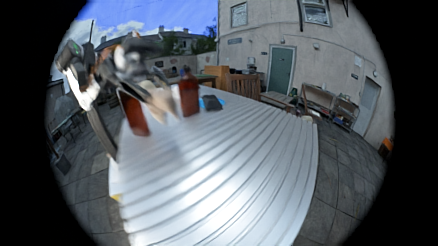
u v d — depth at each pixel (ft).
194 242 0.234
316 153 0.725
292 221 0.280
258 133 1.095
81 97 0.305
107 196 1.228
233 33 12.935
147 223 0.261
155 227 0.273
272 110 1.675
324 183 1.921
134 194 0.401
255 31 10.230
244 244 0.224
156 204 0.399
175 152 0.828
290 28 6.657
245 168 0.705
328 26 2.814
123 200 0.319
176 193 0.503
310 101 8.527
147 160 0.703
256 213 0.392
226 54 15.939
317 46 5.228
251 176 0.675
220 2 10.905
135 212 0.290
